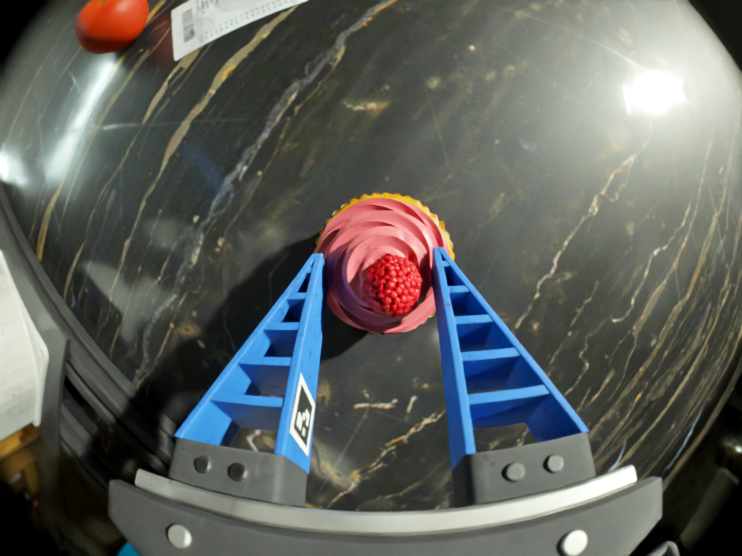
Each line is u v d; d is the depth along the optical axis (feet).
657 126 0.519
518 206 0.559
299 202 0.570
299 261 0.582
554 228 0.561
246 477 0.197
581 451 0.184
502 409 0.246
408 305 0.329
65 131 0.560
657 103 0.511
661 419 0.605
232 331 0.602
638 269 0.563
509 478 0.181
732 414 2.621
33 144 0.565
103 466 0.626
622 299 0.572
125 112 0.554
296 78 0.543
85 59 0.533
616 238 0.558
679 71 0.487
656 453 0.620
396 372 0.601
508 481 0.181
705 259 0.550
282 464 0.209
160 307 0.603
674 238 0.550
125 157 0.567
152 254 0.590
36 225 0.594
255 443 0.632
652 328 0.577
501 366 0.274
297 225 0.575
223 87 0.547
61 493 4.133
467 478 0.192
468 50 0.525
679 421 0.606
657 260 0.558
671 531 3.645
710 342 0.575
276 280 0.588
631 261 0.561
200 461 0.203
